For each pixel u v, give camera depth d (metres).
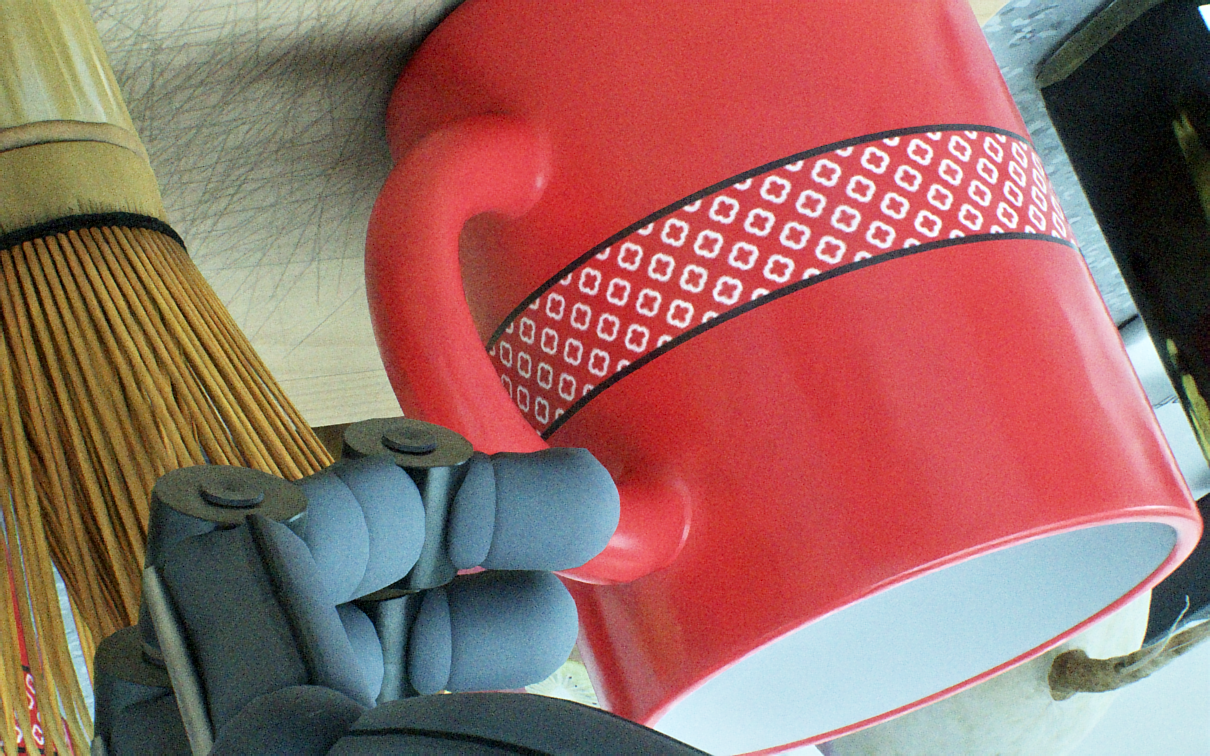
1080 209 0.643
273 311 0.480
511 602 0.288
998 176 0.396
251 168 0.431
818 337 0.378
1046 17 0.543
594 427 0.389
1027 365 0.382
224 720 0.229
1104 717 1.021
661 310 0.384
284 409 0.325
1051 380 0.383
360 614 0.282
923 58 0.399
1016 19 0.539
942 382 0.377
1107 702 0.628
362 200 0.454
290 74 0.409
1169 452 0.398
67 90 0.335
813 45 0.392
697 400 0.380
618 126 0.390
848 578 0.370
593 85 0.393
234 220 0.445
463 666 0.287
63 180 0.328
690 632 0.379
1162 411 0.790
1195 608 0.877
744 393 0.378
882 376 0.376
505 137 0.390
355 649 0.280
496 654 0.288
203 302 0.328
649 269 0.386
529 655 0.289
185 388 0.316
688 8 0.392
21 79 0.332
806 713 0.439
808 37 0.392
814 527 0.372
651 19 0.392
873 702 0.441
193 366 0.348
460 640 0.286
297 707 0.224
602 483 0.281
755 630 0.373
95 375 0.314
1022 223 0.395
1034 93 0.574
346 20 0.401
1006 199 0.395
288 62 0.406
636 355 0.385
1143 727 1.029
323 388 0.518
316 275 0.473
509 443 0.363
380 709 0.221
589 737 0.213
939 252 0.384
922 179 0.388
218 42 0.394
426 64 0.410
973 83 0.404
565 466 0.280
